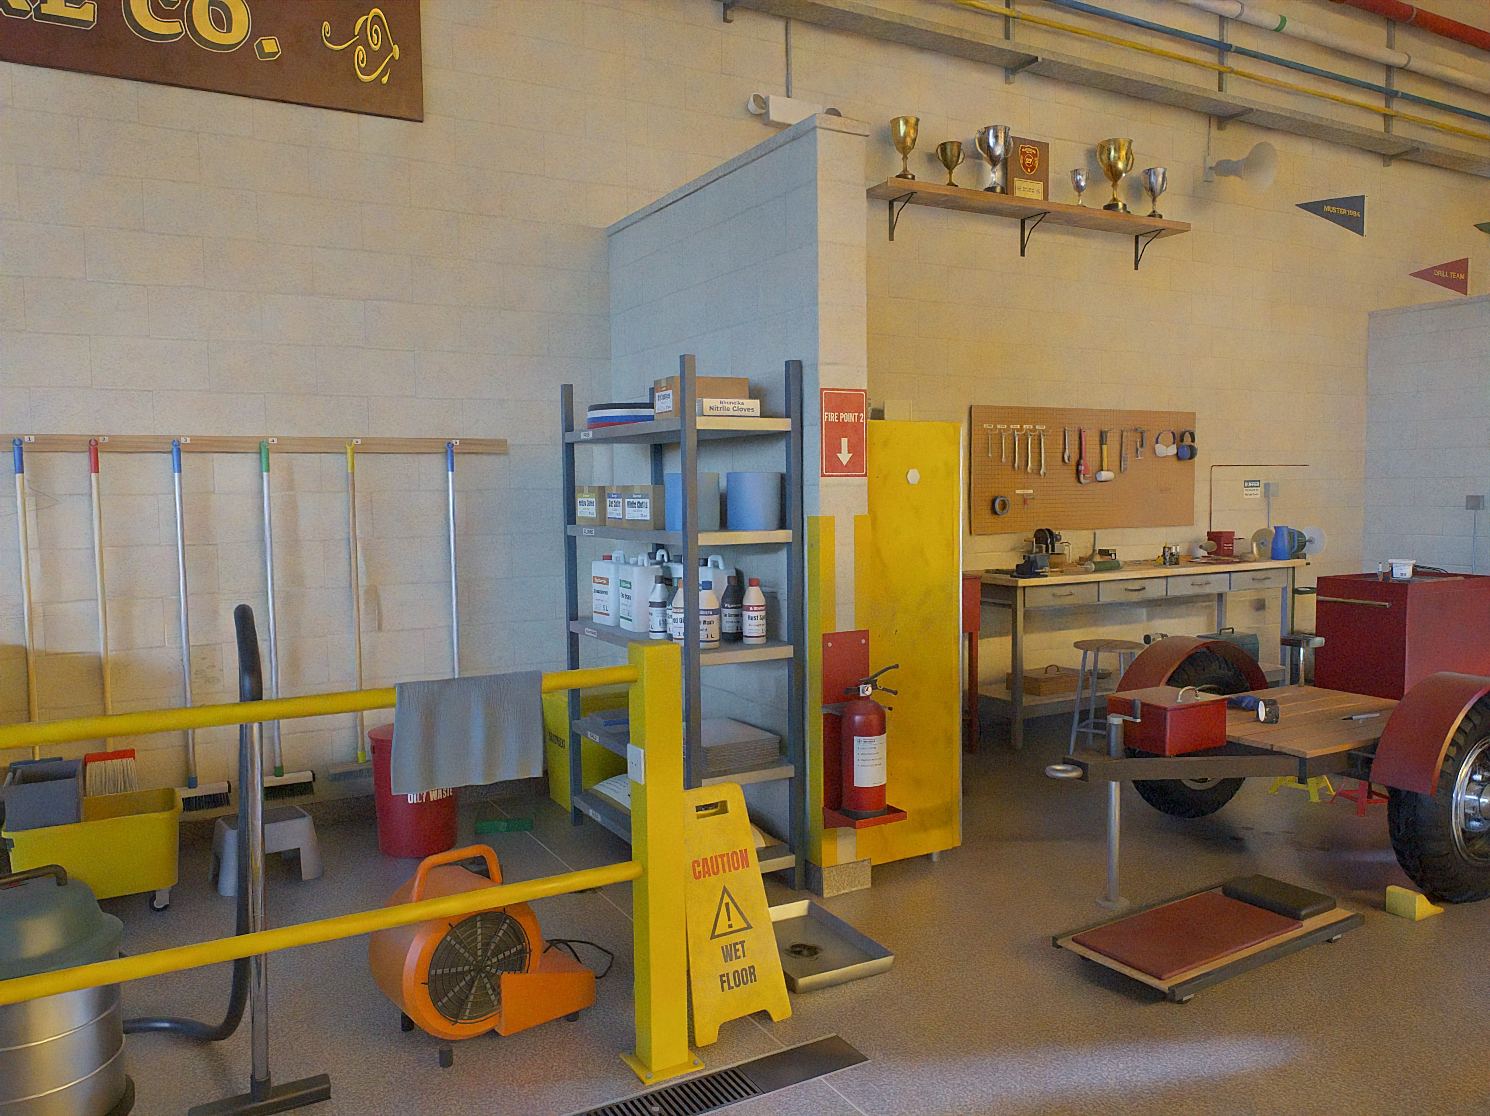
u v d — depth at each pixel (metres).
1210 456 7.383
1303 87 7.495
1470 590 5.174
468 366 4.935
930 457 4.027
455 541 4.880
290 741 4.658
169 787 4.034
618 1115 2.522
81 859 3.628
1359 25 7.899
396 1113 2.539
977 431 6.358
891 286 6.036
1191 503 7.281
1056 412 6.649
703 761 3.793
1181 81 7.047
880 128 5.942
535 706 2.511
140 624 4.362
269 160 4.494
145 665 4.378
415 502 4.855
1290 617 6.995
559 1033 2.902
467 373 4.935
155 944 3.506
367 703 2.335
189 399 4.401
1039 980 3.176
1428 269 8.467
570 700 4.642
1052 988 3.125
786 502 3.826
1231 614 7.579
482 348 4.961
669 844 2.672
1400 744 3.600
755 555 4.142
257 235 4.488
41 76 4.103
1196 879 3.964
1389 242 8.218
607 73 5.175
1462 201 8.651
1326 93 7.619
